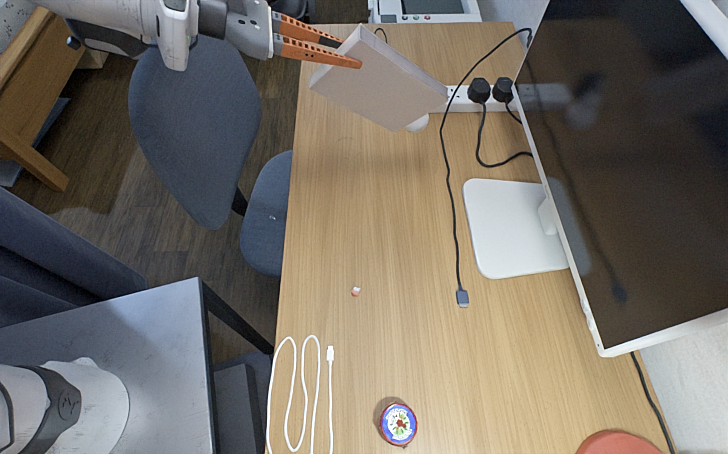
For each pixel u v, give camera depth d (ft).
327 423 1.760
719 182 1.025
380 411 1.785
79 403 1.527
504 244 2.186
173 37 1.223
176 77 2.231
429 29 3.324
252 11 1.474
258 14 1.479
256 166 5.632
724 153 1.009
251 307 4.531
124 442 1.721
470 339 1.955
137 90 1.970
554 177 1.890
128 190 5.411
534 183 2.412
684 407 1.747
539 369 1.880
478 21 3.613
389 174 2.505
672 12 1.164
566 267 2.127
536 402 1.804
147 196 5.358
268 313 4.493
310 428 1.750
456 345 1.940
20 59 4.703
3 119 4.537
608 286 1.496
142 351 1.925
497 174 2.504
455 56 3.133
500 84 2.680
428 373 1.871
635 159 1.334
